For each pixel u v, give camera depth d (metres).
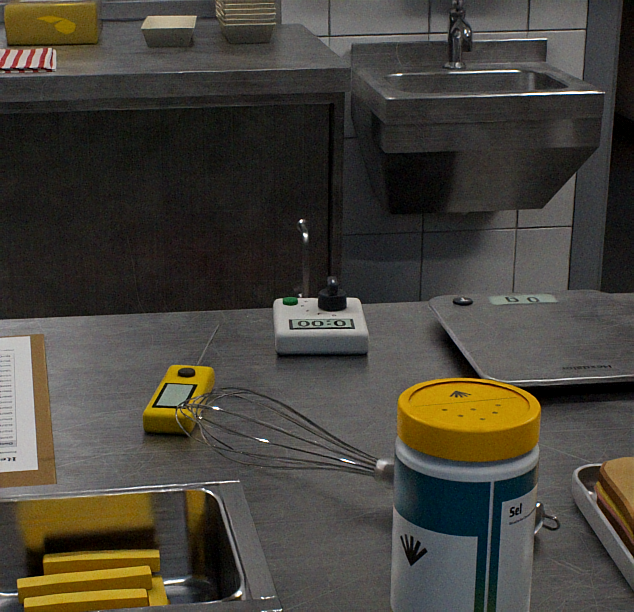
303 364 1.200
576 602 0.826
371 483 0.980
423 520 0.707
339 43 2.860
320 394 1.136
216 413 1.102
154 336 1.272
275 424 1.080
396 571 0.736
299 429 1.070
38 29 2.573
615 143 6.263
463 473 0.689
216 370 1.190
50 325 1.304
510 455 0.690
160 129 2.367
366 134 2.753
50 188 2.382
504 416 0.700
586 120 2.585
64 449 1.041
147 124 2.362
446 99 2.546
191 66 2.333
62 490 0.824
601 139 2.974
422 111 2.549
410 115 2.549
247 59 2.396
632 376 1.117
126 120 2.357
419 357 1.212
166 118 2.362
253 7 2.546
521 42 2.874
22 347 1.239
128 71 2.294
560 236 3.041
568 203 3.018
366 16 2.847
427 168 2.629
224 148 2.388
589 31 2.896
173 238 2.431
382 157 2.635
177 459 1.022
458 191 2.714
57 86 2.275
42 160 2.366
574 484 0.939
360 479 0.987
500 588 0.712
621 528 0.884
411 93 2.576
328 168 2.416
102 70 2.307
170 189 2.402
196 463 1.015
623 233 4.884
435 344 1.242
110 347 1.246
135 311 2.468
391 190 2.692
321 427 1.073
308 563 0.875
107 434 1.066
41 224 2.401
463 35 2.727
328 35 2.853
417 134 2.564
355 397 1.129
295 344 1.212
